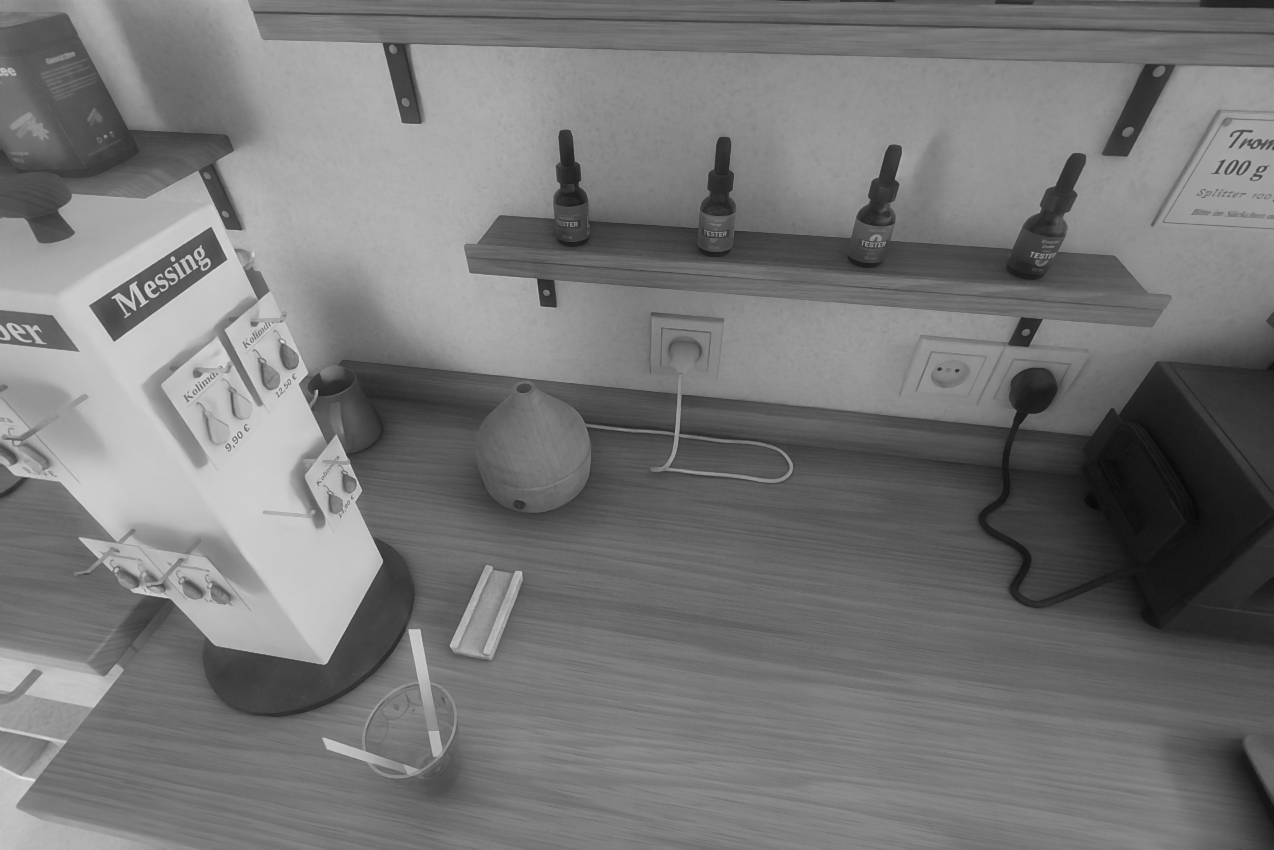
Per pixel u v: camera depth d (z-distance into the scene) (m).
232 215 0.711
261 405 0.424
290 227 0.716
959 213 0.577
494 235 0.619
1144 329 0.621
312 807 0.478
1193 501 0.530
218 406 0.366
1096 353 0.648
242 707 0.527
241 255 0.745
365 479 0.735
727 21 0.406
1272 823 0.464
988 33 0.387
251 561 0.431
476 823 0.469
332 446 0.481
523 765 0.499
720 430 0.776
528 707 0.533
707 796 0.481
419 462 0.755
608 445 0.774
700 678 0.551
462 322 0.766
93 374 0.320
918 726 0.518
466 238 0.685
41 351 0.315
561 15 0.420
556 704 0.535
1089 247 0.578
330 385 0.763
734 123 0.559
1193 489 0.531
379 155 0.638
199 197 0.710
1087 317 0.519
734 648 0.572
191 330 0.361
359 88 0.596
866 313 0.663
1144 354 0.639
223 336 0.385
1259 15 0.359
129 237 0.332
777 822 0.467
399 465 0.752
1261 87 0.476
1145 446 0.575
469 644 0.567
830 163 0.567
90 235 0.334
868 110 0.533
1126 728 0.516
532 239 0.612
